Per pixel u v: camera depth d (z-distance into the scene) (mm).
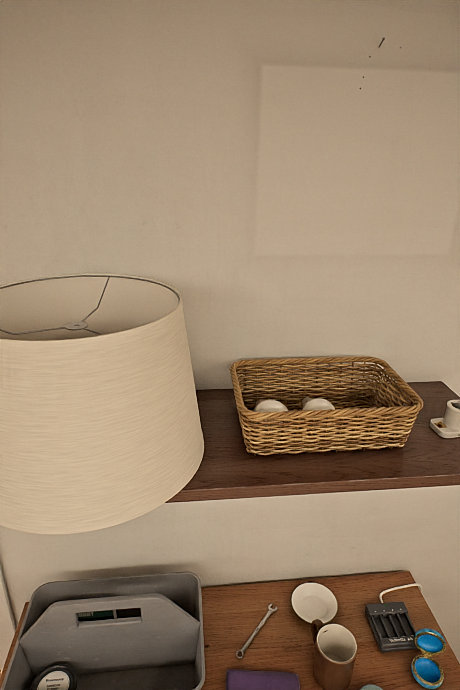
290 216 817
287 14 696
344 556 1172
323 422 747
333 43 718
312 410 694
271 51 713
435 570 1231
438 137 791
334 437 726
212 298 862
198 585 1011
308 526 1118
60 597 1021
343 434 721
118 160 751
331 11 701
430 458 737
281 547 1136
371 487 693
